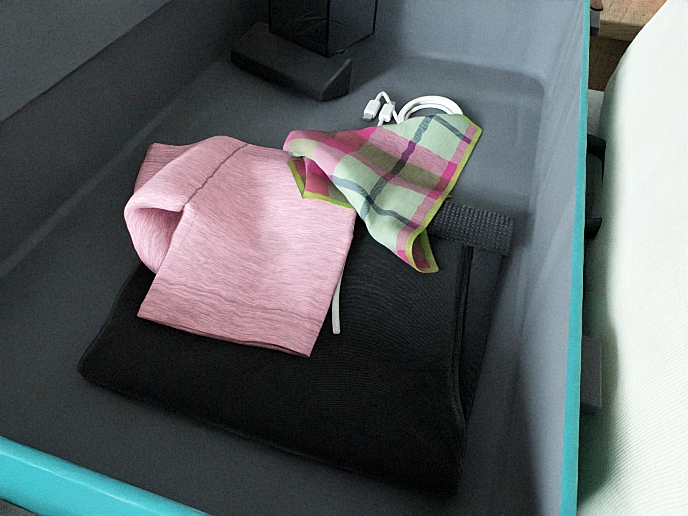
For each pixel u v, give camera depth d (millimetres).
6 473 201
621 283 238
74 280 360
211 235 347
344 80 512
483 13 540
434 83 547
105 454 279
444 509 262
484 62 574
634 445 191
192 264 333
